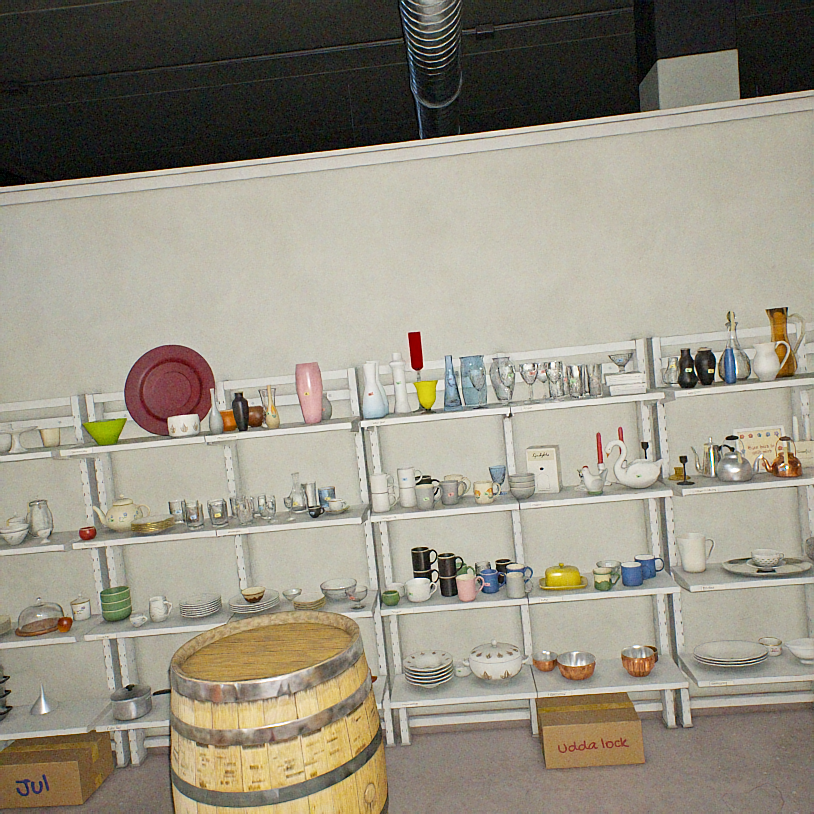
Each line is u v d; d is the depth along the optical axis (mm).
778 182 3369
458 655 3616
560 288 3455
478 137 3395
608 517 3525
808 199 3368
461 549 3575
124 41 4139
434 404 3527
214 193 3505
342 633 2642
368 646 3636
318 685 2307
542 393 3496
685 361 3138
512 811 2991
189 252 3533
